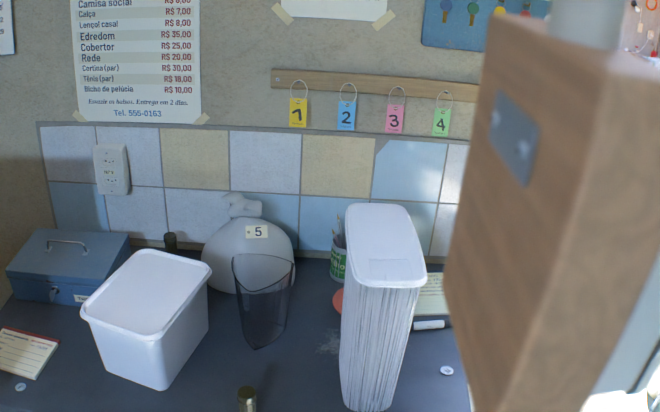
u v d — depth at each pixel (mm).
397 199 1170
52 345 890
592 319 135
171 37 998
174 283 895
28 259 1005
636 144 109
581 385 149
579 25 134
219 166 1135
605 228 120
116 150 1078
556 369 145
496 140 173
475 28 972
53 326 949
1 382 792
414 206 1178
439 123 1053
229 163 1132
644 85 102
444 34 980
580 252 124
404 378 912
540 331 137
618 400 1892
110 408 790
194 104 1068
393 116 1048
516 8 948
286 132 1097
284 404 843
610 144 109
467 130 1095
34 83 1041
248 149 1115
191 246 1244
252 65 1033
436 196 1165
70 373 846
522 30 154
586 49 127
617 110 105
